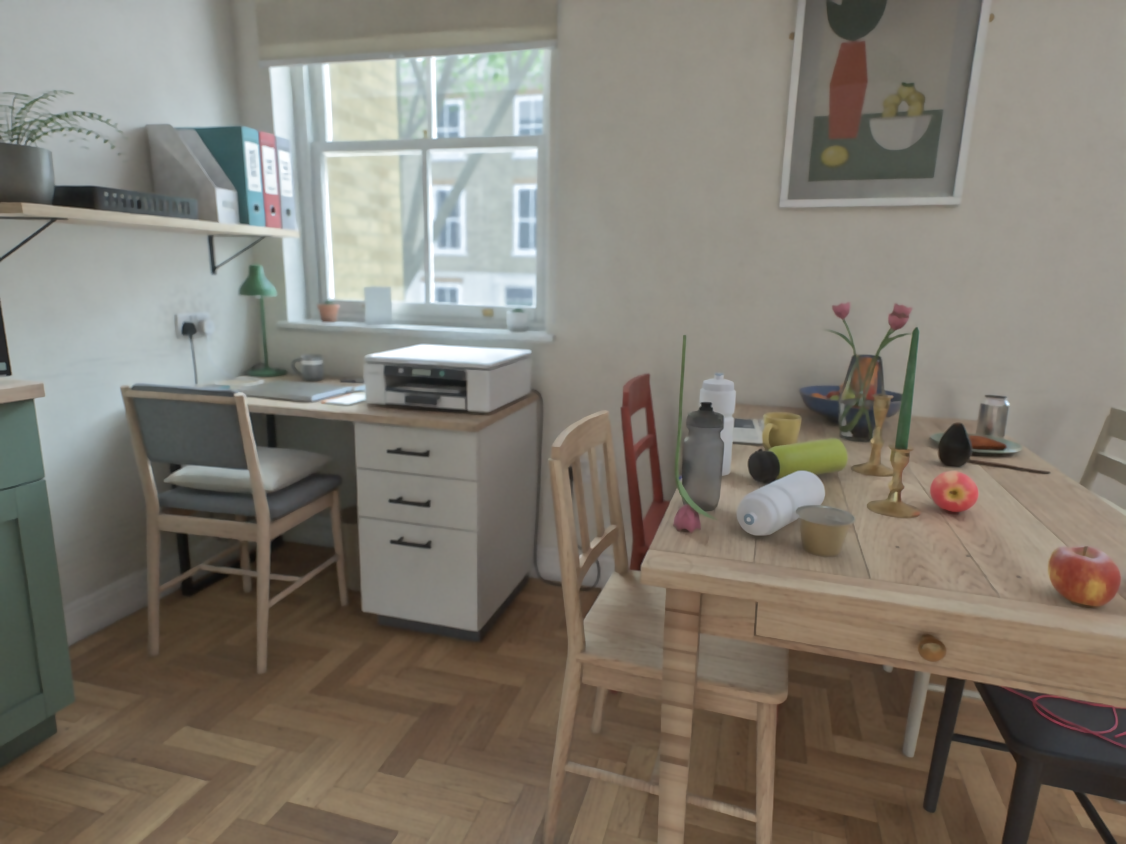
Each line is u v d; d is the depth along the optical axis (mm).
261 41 2570
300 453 2269
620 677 1318
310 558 2825
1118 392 2021
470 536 2076
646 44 2203
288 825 1491
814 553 1072
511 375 2238
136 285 2299
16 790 1590
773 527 1117
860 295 2163
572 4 2245
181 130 2358
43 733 1744
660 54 2197
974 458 1665
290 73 2706
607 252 2366
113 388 2249
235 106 2649
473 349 2403
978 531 1188
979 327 2088
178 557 2541
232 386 2497
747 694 1223
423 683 1992
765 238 2211
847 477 1486
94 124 2129
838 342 2208
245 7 2580
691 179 2241
